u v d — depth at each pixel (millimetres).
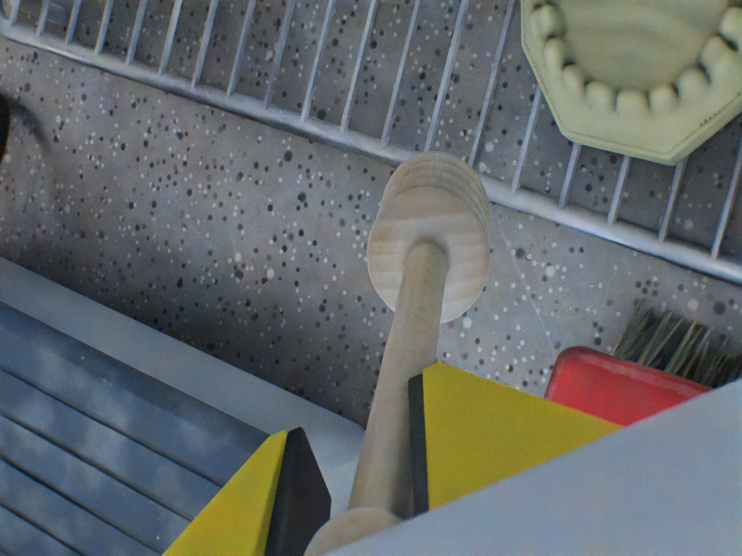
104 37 334
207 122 351
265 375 339
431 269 148
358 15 329
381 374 120
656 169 288
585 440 79
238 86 347
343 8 331
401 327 130
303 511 100
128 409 242
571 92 246
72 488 248
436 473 86
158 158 360
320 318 331
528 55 259
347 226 328
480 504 54
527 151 273
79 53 337
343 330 327
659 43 243
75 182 375
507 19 276
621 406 231
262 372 339
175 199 356
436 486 84
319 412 297
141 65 327
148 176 361
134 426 241
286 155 338
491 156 308
